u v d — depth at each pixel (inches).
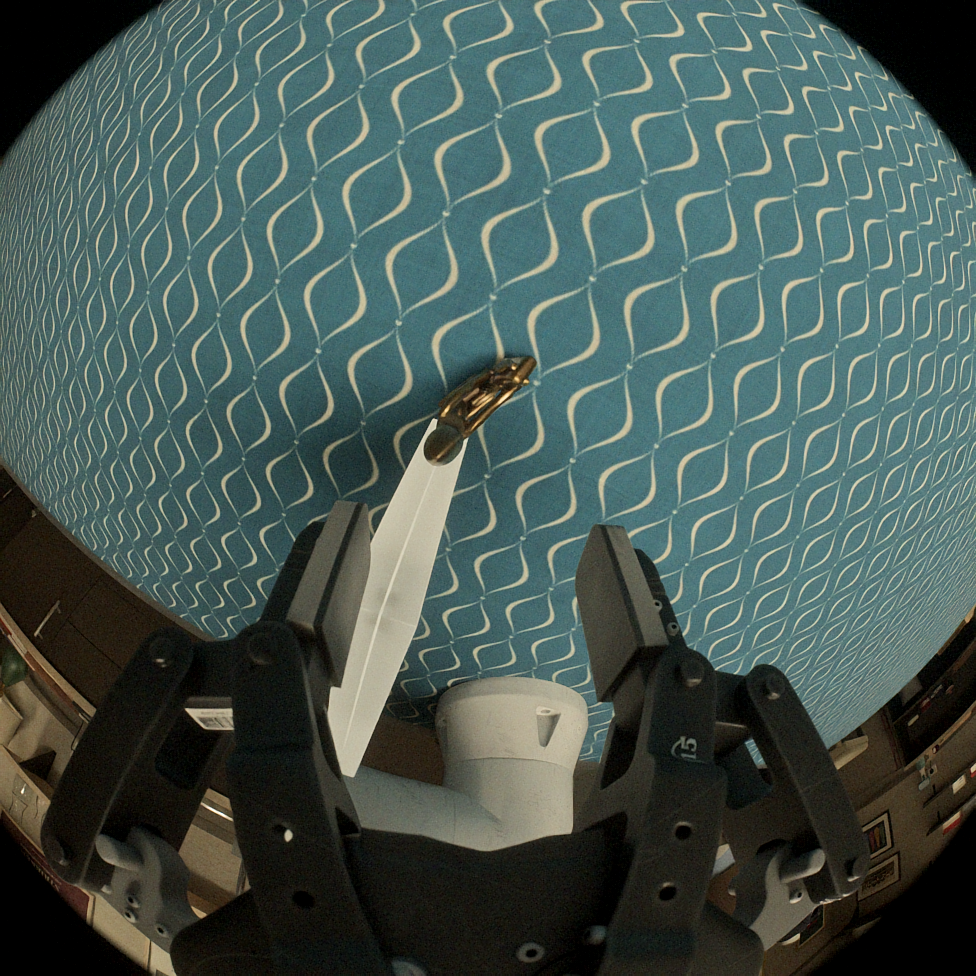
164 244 6.12
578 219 5.91
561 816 9.31
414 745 40.81
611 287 6.52
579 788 81.80
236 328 7.37
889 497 7.84
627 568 3.17
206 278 6.71
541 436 8.24
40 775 14.48
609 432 8.04
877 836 31.23
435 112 4.89
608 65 3.90
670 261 6.08
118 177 4.65
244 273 6.70
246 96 4.21
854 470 7.64
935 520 7.91
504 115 4.87
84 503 11.14
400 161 5.49
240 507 10.01
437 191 5.83
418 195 5.88
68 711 27.38
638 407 7.69
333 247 6.45
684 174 5.06
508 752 10.82
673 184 5.22
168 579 12.51
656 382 7.37
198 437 8.93
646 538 9.34
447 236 6.30
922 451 6.80
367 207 6.02
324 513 9.79
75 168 3.75
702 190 5.16
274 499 9.72
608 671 2.92
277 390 8.13
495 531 9.59
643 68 3.78
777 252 5.46
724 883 32.11
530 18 3.32
